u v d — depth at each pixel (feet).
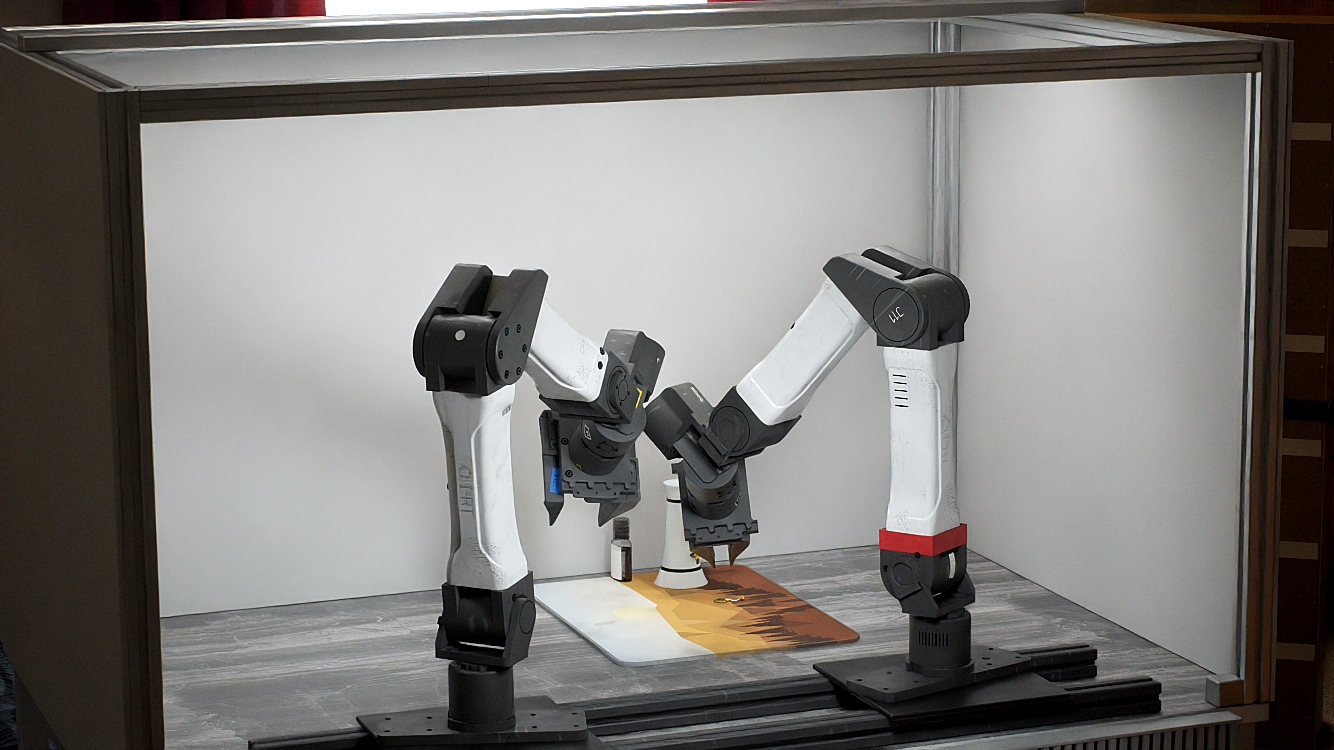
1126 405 11.267
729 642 11.217
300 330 11.659
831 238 12.369
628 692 10.654
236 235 11.510
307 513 11.792
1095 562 11.578
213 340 11.547
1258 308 10.204
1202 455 10.785
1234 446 10.579
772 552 12.514
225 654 11.160
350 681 10.812
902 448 10.227
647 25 10.747
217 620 11.615
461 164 11.771
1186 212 10.765
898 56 9.617
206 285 11.502
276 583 11.796
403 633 11.416
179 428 11.559
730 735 9.835
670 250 12.133
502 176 11.837
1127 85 11.088
